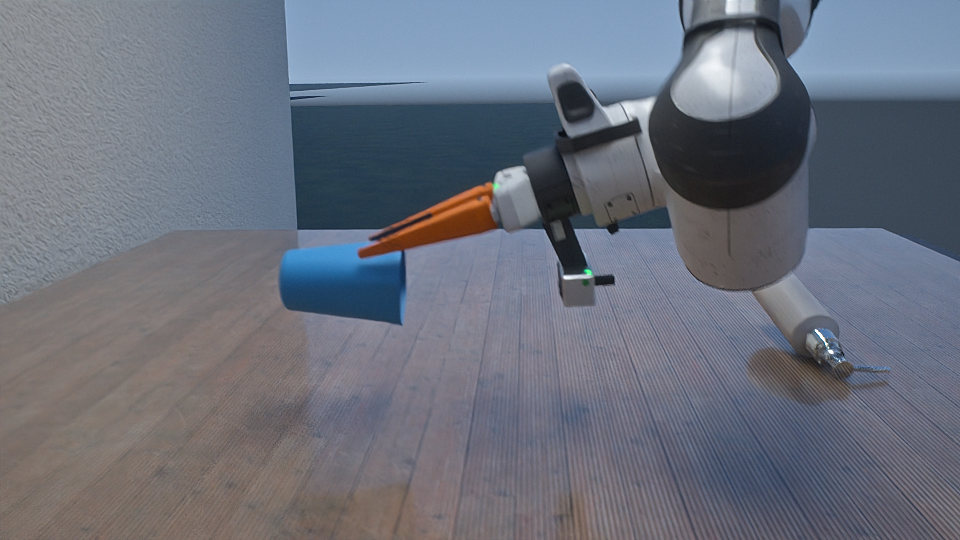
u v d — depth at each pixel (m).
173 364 0.884
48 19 1.393
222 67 2.204
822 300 1.101
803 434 0.694
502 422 0.726
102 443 0.694
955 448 0.665
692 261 0.643
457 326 1.006
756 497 0.592
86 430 0.720
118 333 0.995
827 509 0.575
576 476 0.626
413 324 1.017
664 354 0.896
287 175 2.816
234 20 2.297
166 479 0.630
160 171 1.825
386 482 0.621
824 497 0.591
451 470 0.638
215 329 1.006
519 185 0.674
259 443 0.690
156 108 1.805
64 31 1.442
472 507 0.583
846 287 1.166
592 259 1.362
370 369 0.862
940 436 0.687
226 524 0.565
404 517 0.571
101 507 0.590
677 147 0.553
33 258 1.349
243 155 2.370
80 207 1.493
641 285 1.191
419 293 1.162
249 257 1.410
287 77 2.818
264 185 2.563
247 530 0.557
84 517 0.576
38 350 0.936
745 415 0.734
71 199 1.463
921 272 1.247
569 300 0.693
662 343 0.933
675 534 0.546
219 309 1.094
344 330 0.996
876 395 0.776
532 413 0.744
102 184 1.572
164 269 1.329
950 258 1.337
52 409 0.767
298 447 0.682
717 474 0.627
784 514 0.569
